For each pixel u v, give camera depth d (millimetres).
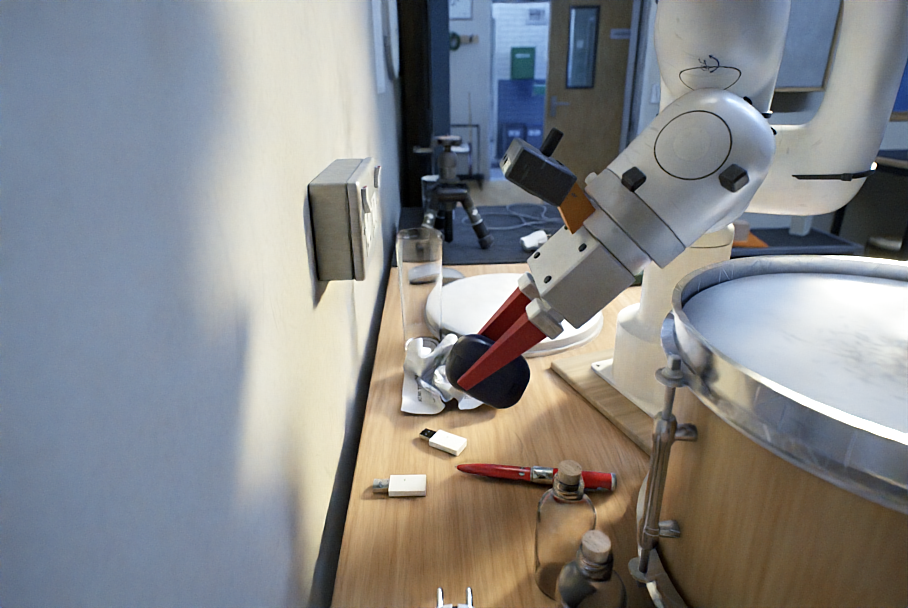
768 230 2769
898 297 376
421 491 464
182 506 203
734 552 299
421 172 2685
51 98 139
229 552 247
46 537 132
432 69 1572
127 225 172
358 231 442
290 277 370
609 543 292
